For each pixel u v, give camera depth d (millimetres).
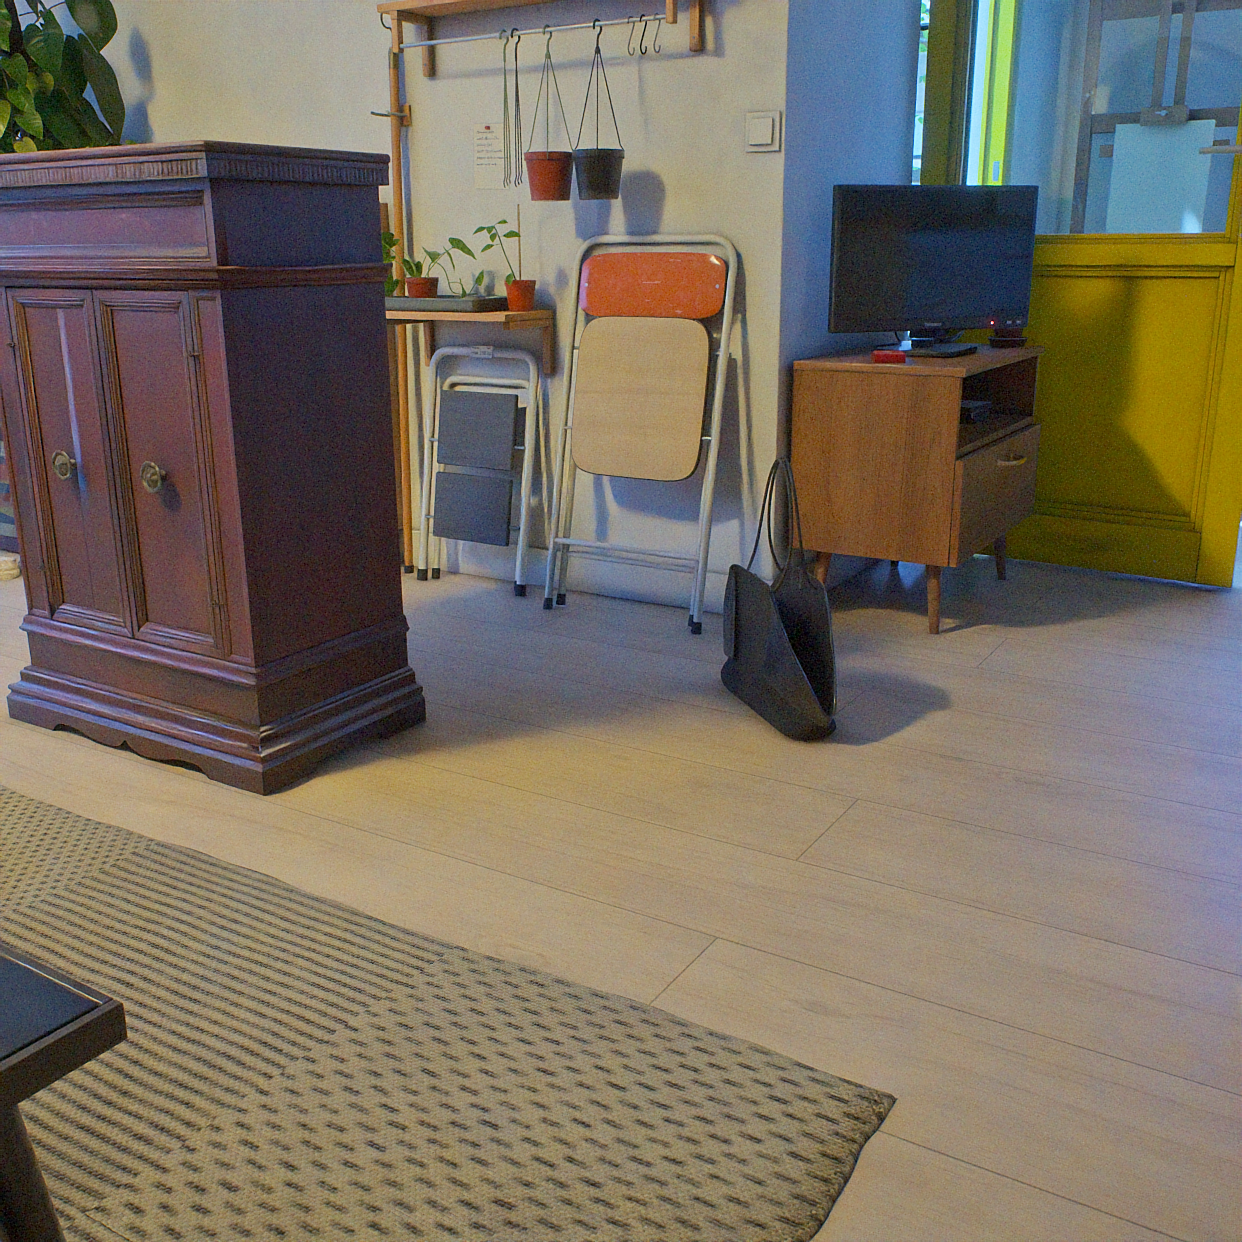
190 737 2125
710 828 1926
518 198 3059
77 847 1869
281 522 2053
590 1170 1208
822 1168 1208
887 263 2853
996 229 2906
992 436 2933
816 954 1583
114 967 1556
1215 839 1877
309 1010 1465
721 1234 1129
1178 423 3187
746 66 2683
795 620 2414
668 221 2866
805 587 2358
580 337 3063
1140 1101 1308
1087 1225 1144
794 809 1988
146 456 2079
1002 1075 1350
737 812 1979
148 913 1682
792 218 2765
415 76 3129
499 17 2966
